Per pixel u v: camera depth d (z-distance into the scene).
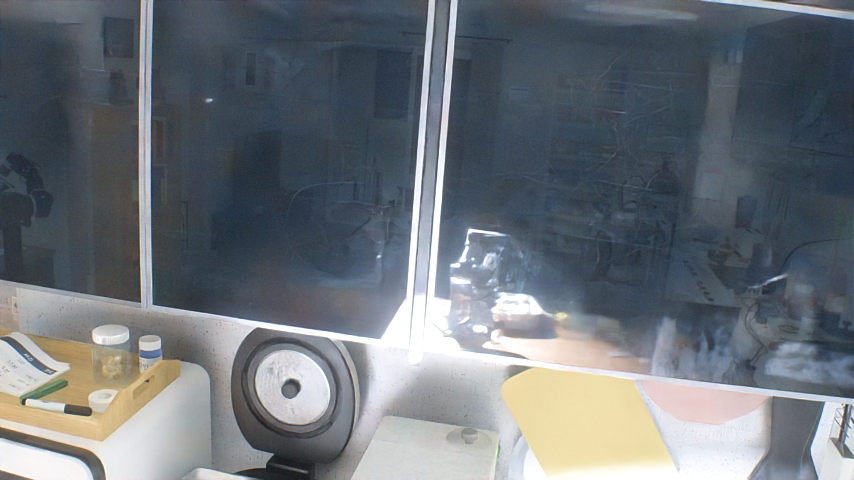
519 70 1.026
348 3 1.049
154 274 1.207
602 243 1.060
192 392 1.479
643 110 1.007
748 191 1.004
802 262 1.011
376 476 1.250
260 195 1.140
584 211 1.054
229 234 1.165
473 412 1.525
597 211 1.051
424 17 1.034
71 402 1.305
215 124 1.128
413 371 1.529
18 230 1.242
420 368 1.525
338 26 1.059
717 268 1.036
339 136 1.096
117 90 1.146
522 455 1.504
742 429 1.427
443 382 1.522
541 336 1.108
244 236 1.161
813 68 0.950
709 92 0.985
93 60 1.142
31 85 1.173
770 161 0.989
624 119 1.015
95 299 1.240
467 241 1.096
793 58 0.953
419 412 1.548
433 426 1.446
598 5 0.986
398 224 1.110
